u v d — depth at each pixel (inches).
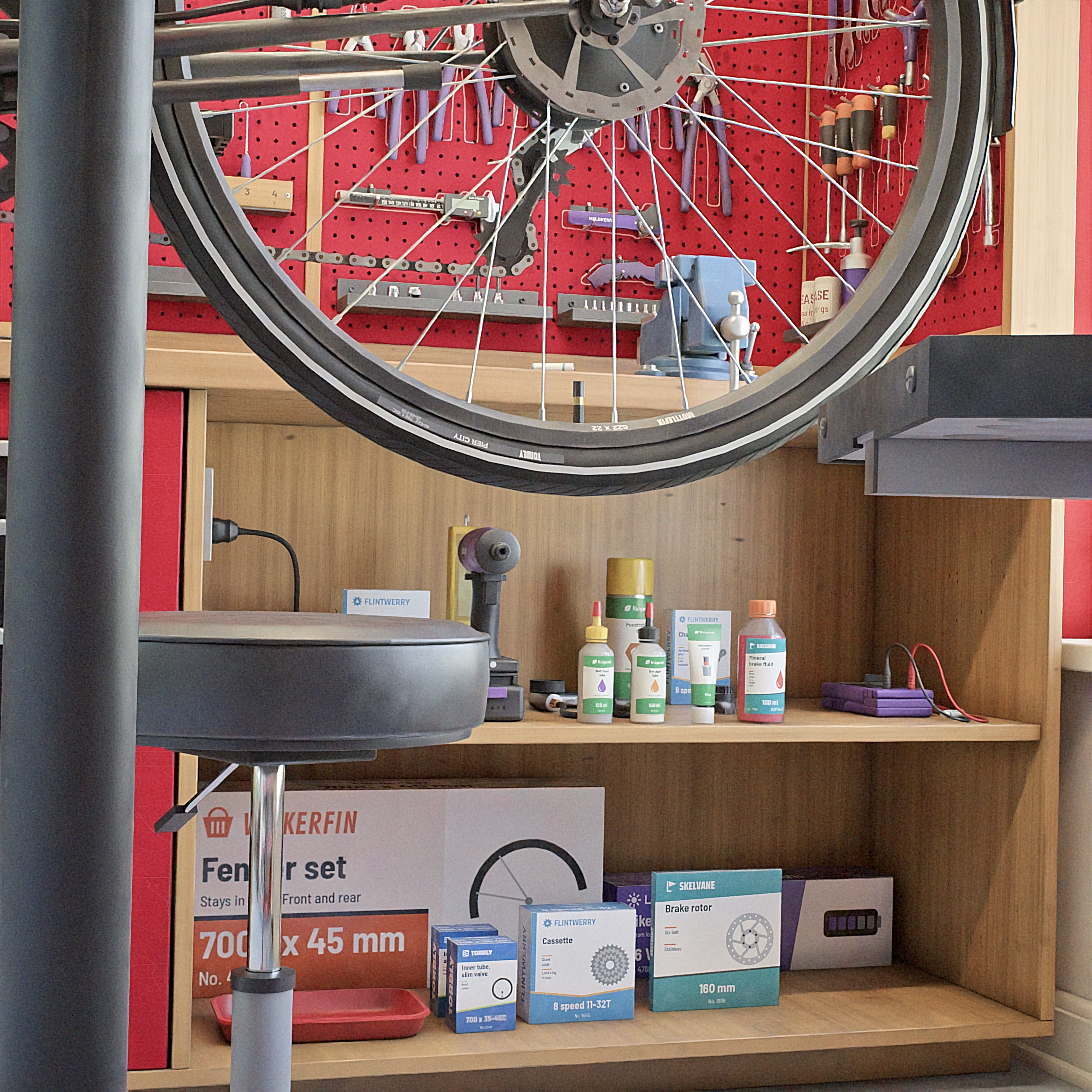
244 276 52.73
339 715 55.42
